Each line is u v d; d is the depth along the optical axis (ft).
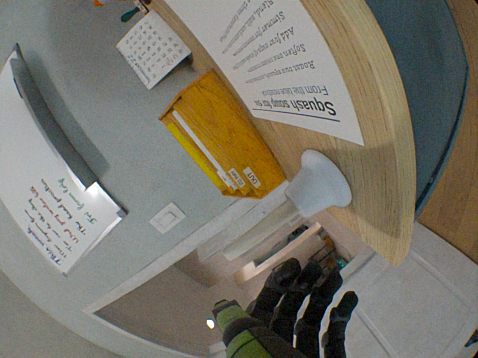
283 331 0.293
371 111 0.254
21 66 0.760
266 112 0.750
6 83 0.762
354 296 0.278
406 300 1.943
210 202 1.921
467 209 1.262
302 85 0.391
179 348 3.131
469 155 1.025
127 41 0.972
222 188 1.696
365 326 2.185
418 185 0.441
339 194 0.530
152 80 1.115
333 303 3.094
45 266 1.688
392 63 0.189
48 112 1.163
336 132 0.400
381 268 2.909
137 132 1.540
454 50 0.317
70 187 1.479
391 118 0.222
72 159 1.308
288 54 0.341
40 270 1.681
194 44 0.858
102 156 1.521
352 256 10.467
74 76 1.176
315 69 0.307
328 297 0.328
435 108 0.360
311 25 0.221
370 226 0.516
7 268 1.432
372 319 2.203
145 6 0.941
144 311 5.334
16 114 0.989
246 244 0.619
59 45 0.971
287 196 0.636
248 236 0.625
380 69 0.189
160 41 0.988
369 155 0.336
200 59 1.008
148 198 1.764
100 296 2.058
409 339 1.263
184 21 0.662
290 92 0.465
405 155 0.257
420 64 0.288
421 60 0.285
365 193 0.443
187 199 1.857
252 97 0.762
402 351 1.174
